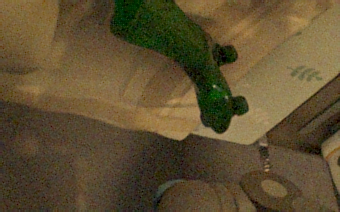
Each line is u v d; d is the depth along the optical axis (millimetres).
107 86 321
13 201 950
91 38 276
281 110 388
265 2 271
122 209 1132
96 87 320
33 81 300
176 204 110
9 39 188
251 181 127
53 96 318
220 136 413
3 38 186
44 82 304
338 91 389
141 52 295
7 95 307
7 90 303
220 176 1139
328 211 125
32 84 303
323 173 825
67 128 1153
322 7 283
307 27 300
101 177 1143
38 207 985
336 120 433
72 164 1108
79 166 1119
